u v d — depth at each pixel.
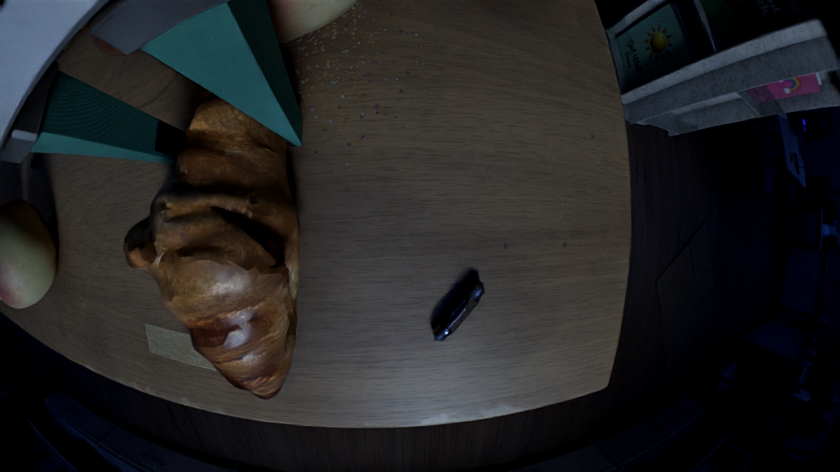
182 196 0.070
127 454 0.750
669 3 0.237
